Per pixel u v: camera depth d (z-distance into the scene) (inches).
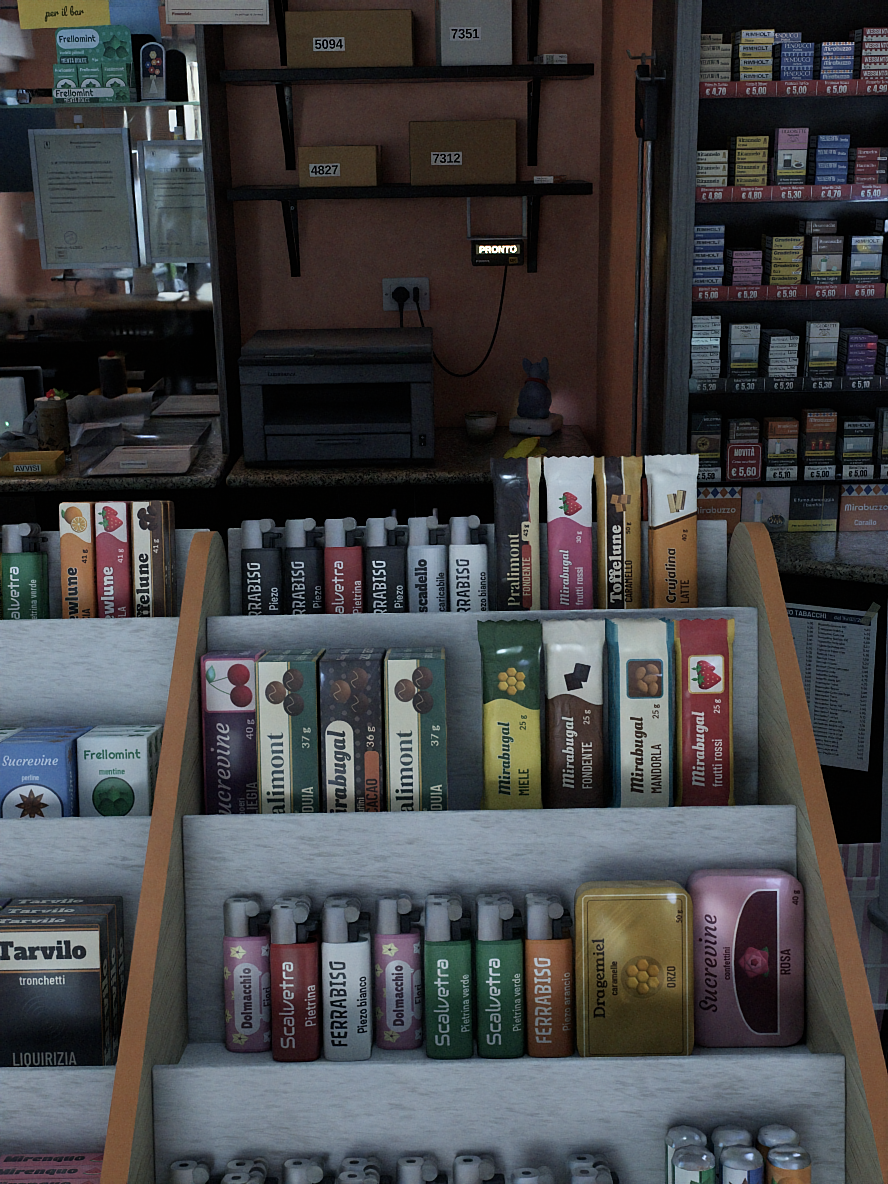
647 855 30.31
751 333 100.36
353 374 125.55
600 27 134.37
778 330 103.28
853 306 108.71
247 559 36.22
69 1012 28.34
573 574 36.02
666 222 97.98
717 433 102.43
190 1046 30.39
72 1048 28.38
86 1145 26.90
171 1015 28.86
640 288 111.13
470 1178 26.42
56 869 30.33
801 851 29.97
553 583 36.07
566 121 136.88
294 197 128.24
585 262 140.85
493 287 141.54
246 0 122.34
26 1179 25.89
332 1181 26.62
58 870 30.33
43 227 138.71
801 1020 29.72
